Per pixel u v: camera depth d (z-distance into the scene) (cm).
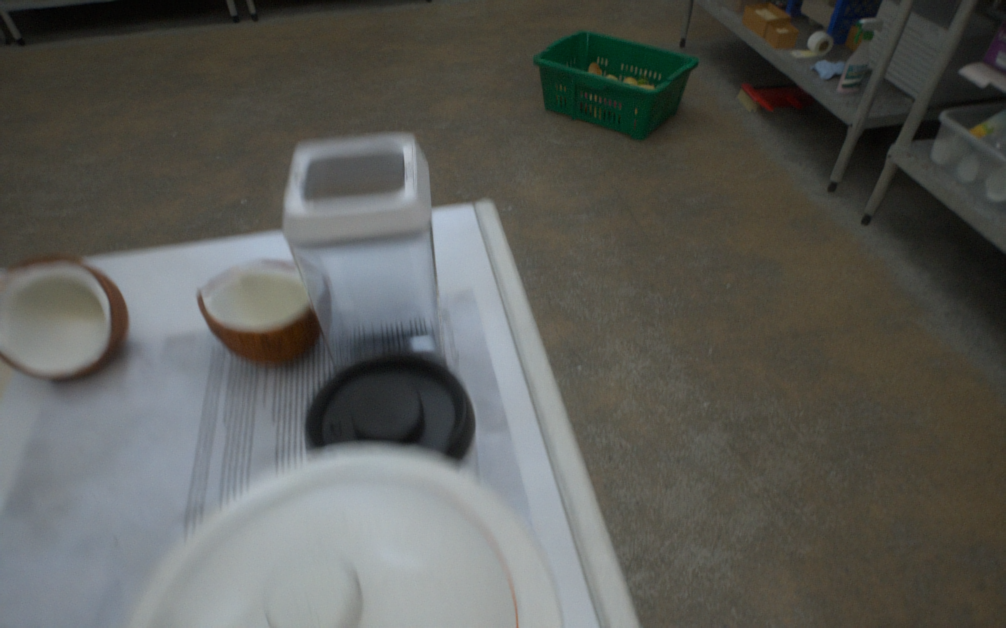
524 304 65.1
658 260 206.1
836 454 152.8
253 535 24.6
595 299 194.3
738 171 241.0
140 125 286.7
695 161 247.1
